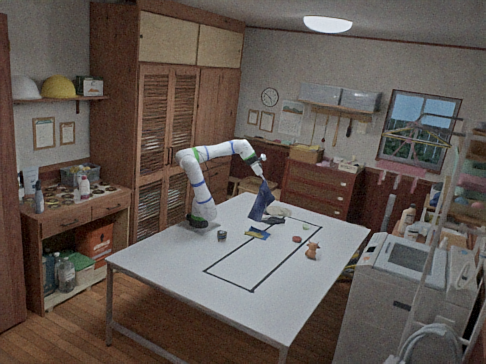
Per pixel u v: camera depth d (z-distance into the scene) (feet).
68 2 9.994
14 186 8.263
